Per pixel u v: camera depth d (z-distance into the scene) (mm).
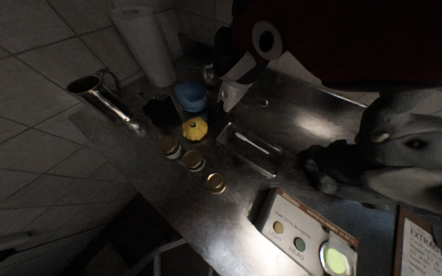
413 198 178
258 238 248
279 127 398
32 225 472
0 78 269
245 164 328
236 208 274
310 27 96
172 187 292
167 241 841
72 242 678
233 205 277
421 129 151
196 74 535
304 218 227
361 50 83
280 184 305
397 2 70
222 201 280
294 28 104
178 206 272
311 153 328
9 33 252
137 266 537
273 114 427
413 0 66
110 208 789
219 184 241
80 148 469
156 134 367
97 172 580
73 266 785
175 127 383
